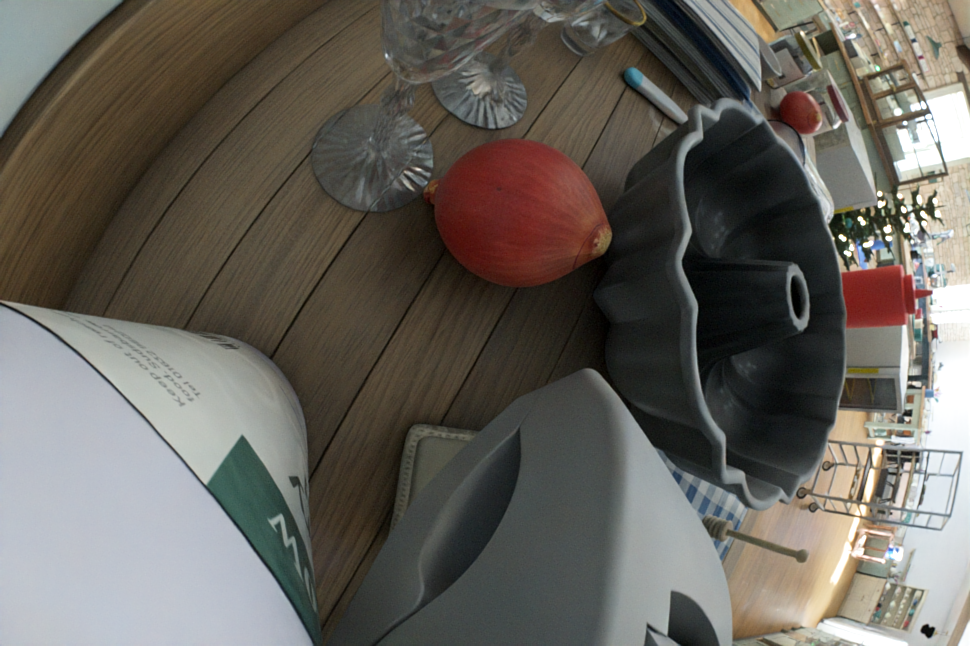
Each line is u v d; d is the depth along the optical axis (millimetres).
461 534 85
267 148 171
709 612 63
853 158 964
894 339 1288
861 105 1302
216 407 51
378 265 193
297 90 177
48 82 56
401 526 88
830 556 3009
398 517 177
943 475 1321
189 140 153
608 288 196
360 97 191
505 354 219
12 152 52
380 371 191
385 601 66
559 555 52
